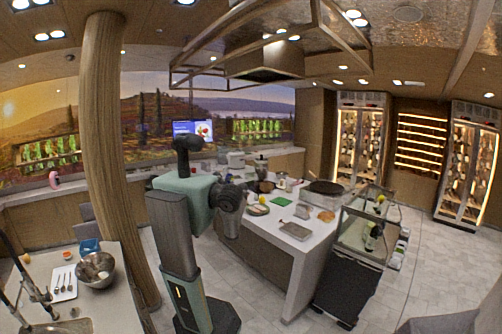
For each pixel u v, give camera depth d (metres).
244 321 1.349
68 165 2.117
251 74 1.999
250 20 1.161
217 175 1.457
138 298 1.028
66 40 0.803
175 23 1.113
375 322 1.087
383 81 2.364
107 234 1.051
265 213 1.544
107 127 0.943
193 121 3.127
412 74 1.629
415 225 2.492
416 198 2.996
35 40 0.561
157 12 0.901
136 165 2.893
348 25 0.973
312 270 1.188
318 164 4.834
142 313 0.855
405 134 3.289
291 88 4.879
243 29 1.325
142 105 2.746
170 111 3.083
